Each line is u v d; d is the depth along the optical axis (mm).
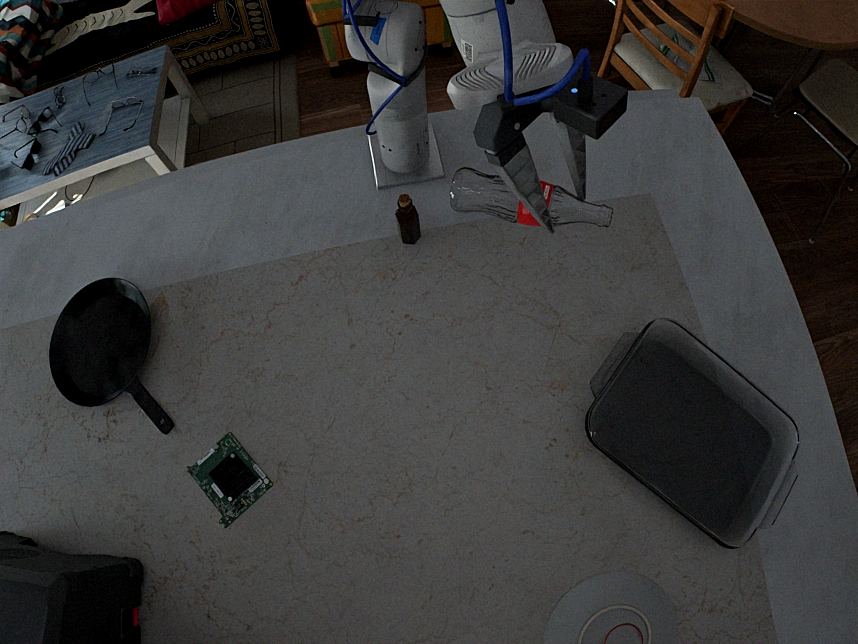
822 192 1770
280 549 671
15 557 524
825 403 709
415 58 613
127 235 860
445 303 788
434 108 1926
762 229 823
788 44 2099
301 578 656
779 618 598
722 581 626
